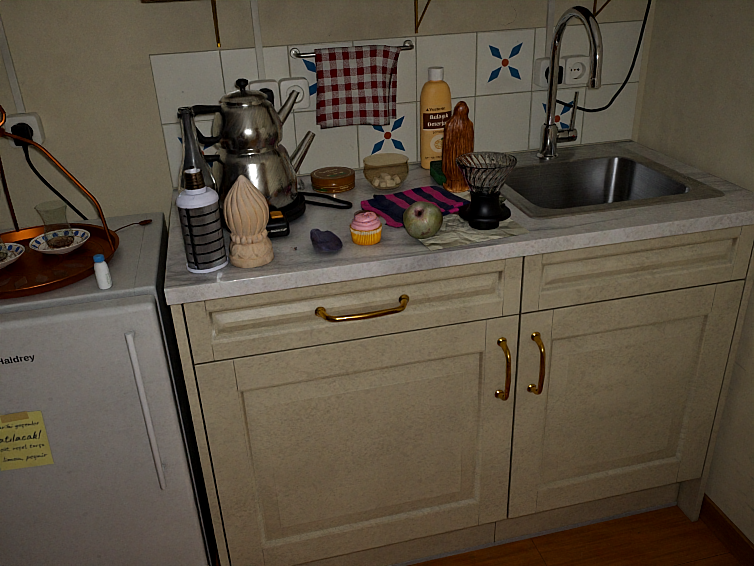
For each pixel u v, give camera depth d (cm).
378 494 152.1
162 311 132.1
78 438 128.9
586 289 141.2
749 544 165.3
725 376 161.5
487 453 154.3
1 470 127.9
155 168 162.1
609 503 181.2
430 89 162.4
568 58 170.4
